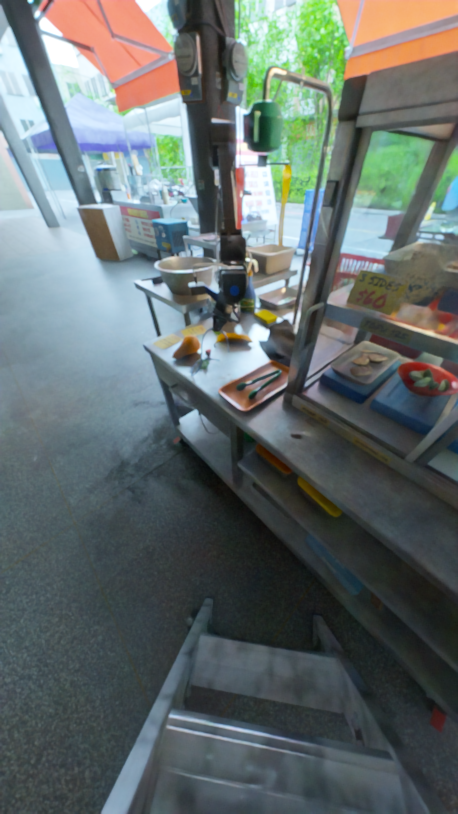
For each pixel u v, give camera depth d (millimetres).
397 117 270
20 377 1887
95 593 905
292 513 720
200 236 2369
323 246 396
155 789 331
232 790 330
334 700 536
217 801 324
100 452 1369
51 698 723
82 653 791
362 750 356
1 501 1164
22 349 2195
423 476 477
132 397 1709
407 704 711
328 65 8696
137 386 1799
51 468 1295
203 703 715
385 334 425
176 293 1129
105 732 678
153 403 1663
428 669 649
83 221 4147
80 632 827
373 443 529
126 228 4492
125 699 721
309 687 550
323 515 713
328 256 409
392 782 334
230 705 712
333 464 533
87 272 3966
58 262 4443
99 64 3837
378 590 584
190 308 1075
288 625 838
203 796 327
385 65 2413
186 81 1801
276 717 695
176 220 2632
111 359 2067
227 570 956
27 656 787
